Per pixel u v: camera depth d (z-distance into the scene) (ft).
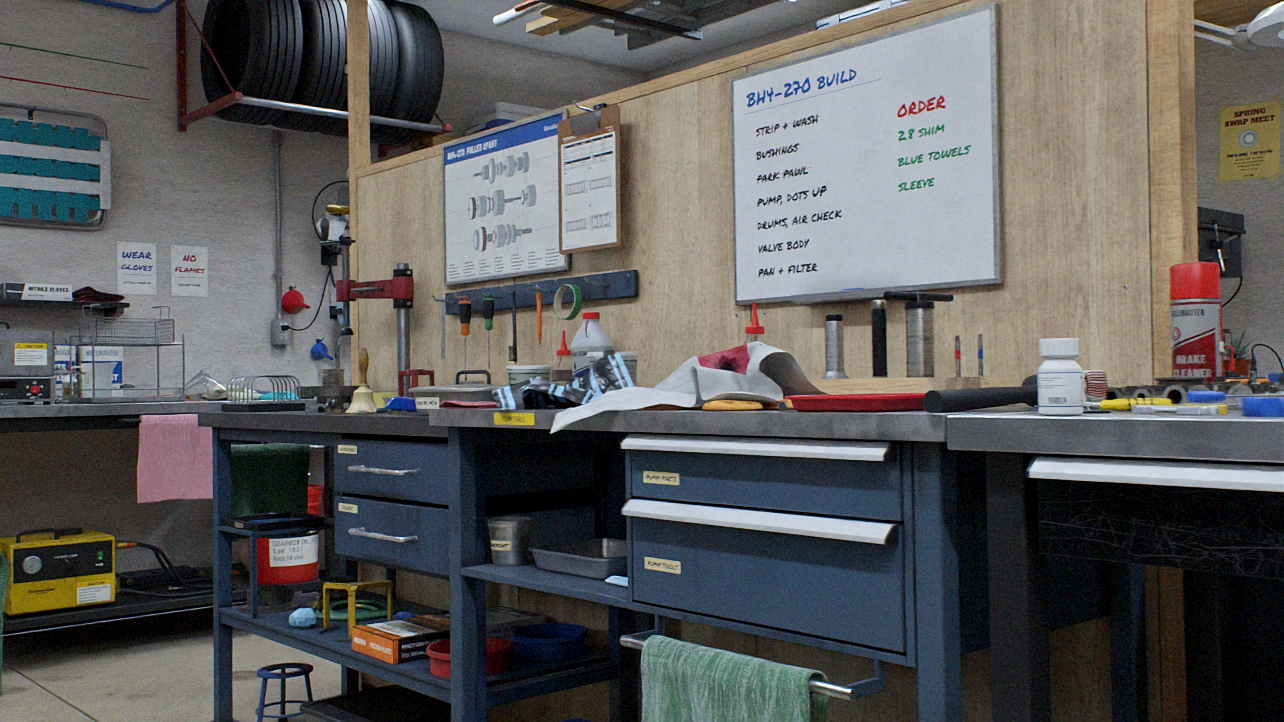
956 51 6.771
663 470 6.000
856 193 7.305
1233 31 6.134
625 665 8.783
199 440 14.320
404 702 10.092
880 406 5.110
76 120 16.161
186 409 14.425
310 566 15.642
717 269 8.279
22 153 15.541
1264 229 14.456
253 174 17.751
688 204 8.498
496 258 10.243
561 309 9.620
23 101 15.743
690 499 5.852
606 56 21.718
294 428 9.650
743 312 8.091
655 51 21.441
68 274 16.048
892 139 7.103
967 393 5.036
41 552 13.547
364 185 12.083
